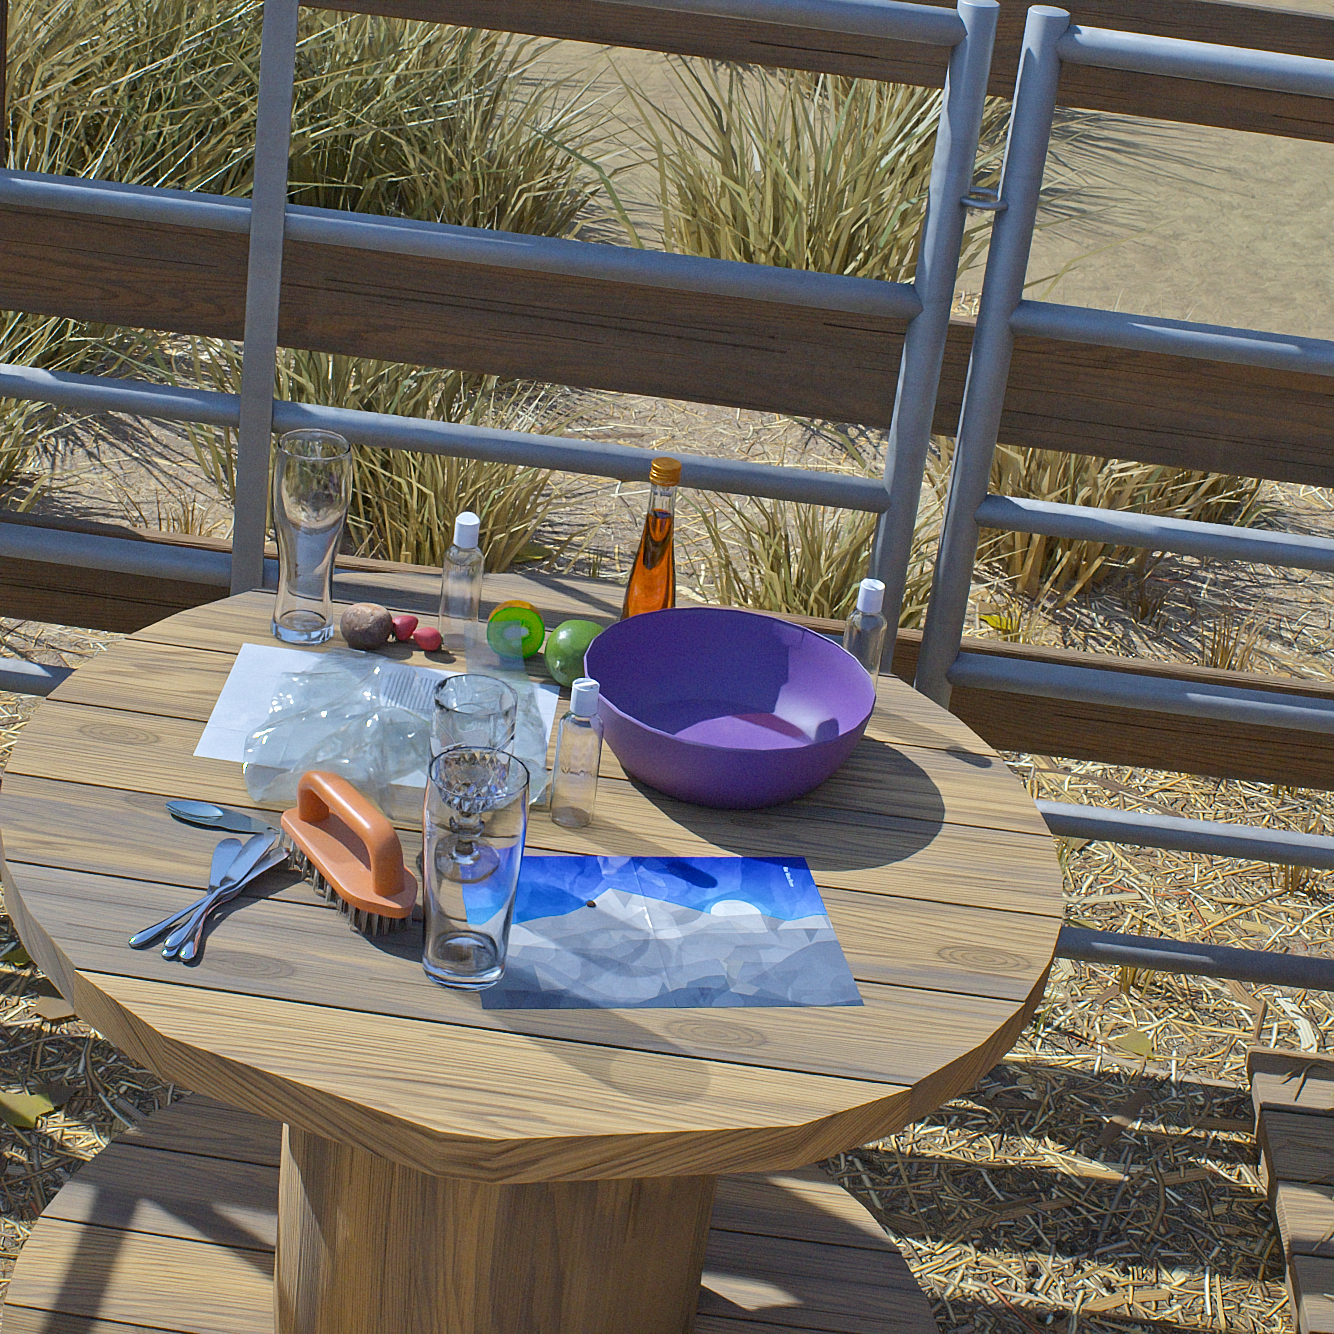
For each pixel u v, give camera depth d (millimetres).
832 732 2382
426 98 5501
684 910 2124
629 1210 2210
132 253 2895
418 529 3986
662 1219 2255
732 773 2227
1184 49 2592
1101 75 2734
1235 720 2873
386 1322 2248
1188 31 2709
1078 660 2999
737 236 4887
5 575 3063
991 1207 2780
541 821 2225
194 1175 2631
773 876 2185
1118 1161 2877
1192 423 2875
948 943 2121
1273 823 3593
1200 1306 2668
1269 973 2991
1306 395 2853
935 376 2746
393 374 4173
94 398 2825
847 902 2161
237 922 2040
